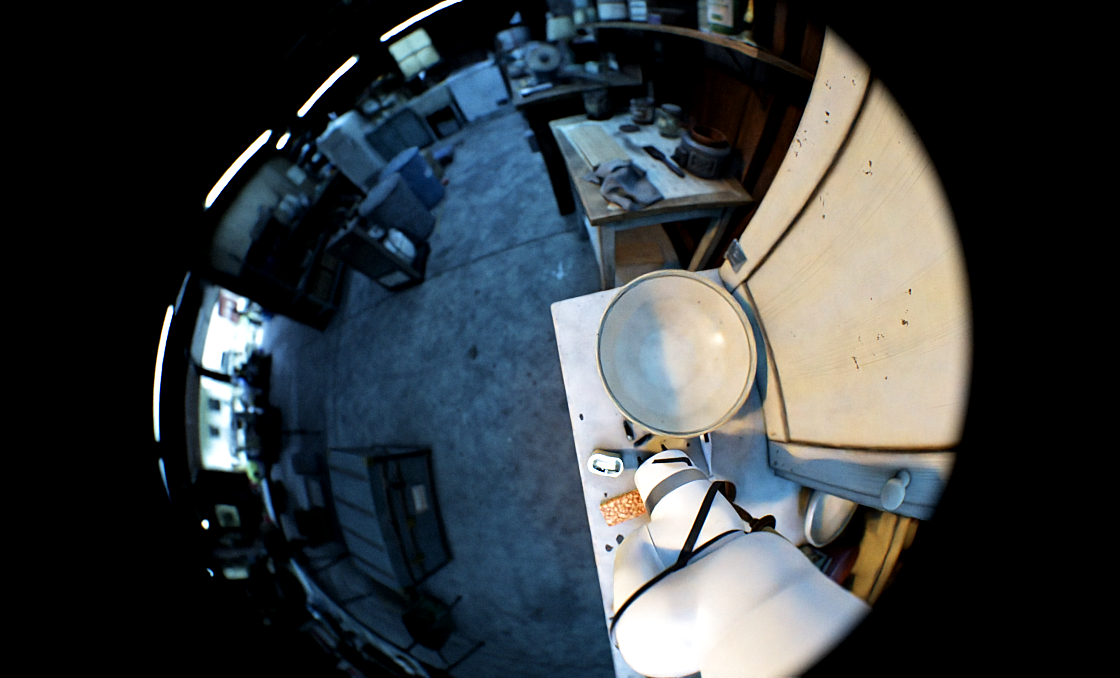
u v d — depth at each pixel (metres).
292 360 2.134
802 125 0.071
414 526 0.895
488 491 1.144
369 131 1.965
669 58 0.358
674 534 0.138
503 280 1.490
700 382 0.318
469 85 1.818
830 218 0.101
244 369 2.626
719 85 0.345
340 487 0.795
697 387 0.316
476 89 1.910
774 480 0.249
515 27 1.192
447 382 1.381
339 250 1.084
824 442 0.143
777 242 0.194
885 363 0.064
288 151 1.434
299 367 2.005
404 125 2.152
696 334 0.339
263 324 3.535
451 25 0.978
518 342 1.348
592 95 0.548
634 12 0.187
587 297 0.414
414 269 1.556
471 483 1.175
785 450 0.217
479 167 2.011
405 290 1.704
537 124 0.867
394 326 1.626
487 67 1.610
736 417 0.303
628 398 0.309
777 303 0.228
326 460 1.485
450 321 1.499
